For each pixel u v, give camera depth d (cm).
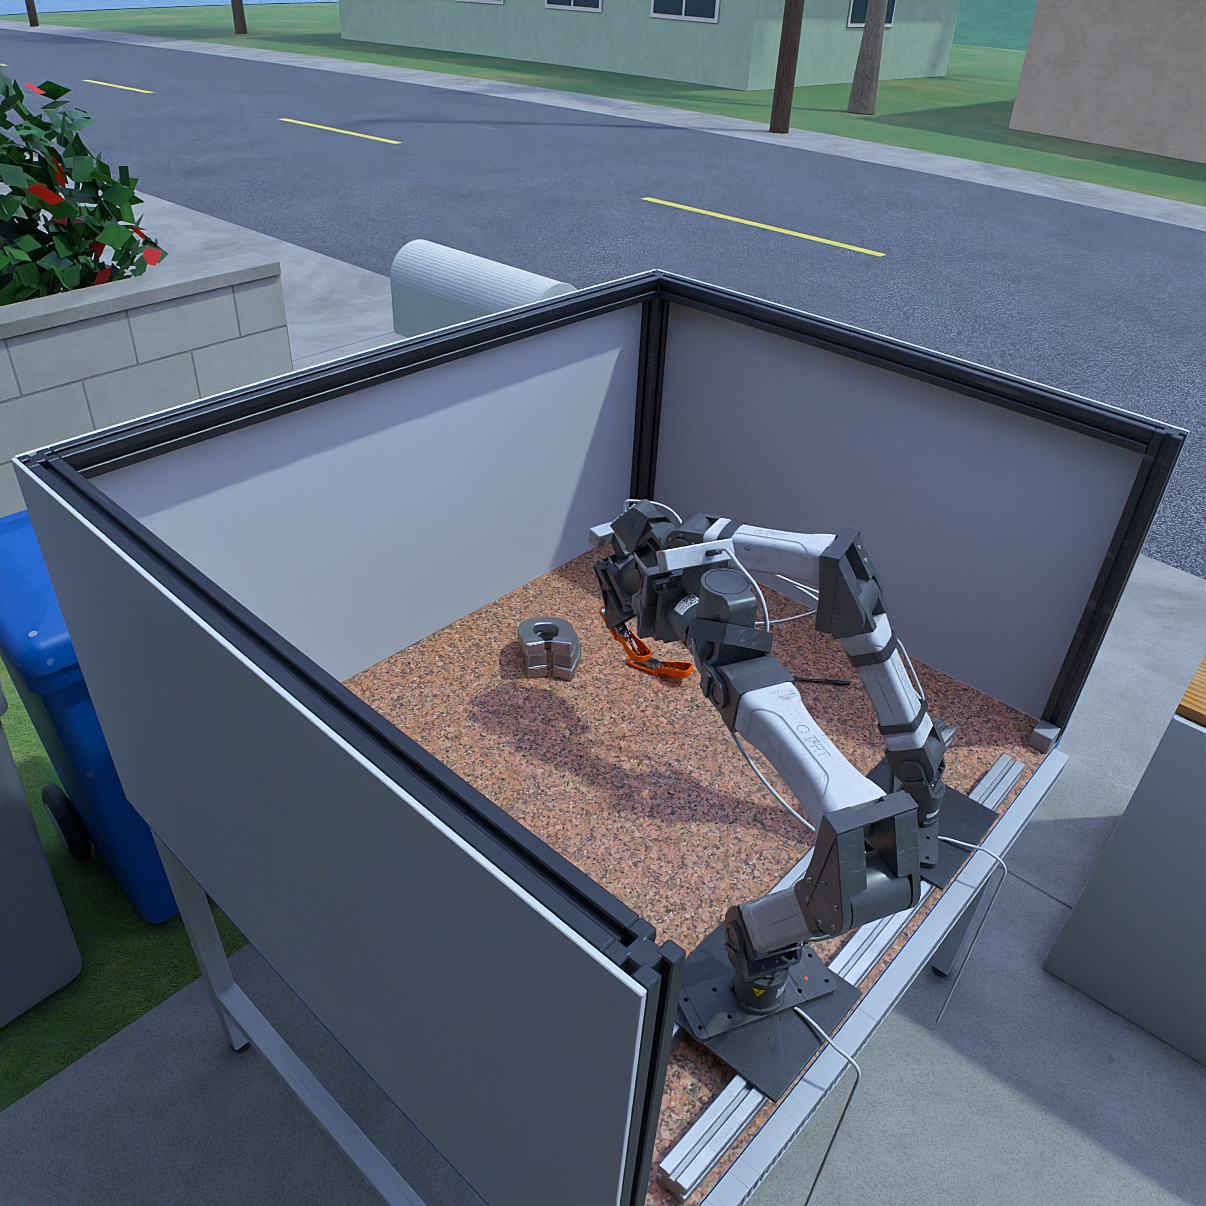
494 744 160.4
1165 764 170.8
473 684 173.0
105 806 180.6
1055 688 161.7
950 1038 195.3
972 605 171.1
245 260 345.7
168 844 138.1
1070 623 159.4
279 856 99.8
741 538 134.7
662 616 116.2
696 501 207.6
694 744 162.4
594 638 185.9
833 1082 116.2
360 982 98.4
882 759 154.5
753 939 108.2
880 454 171.8
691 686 175.1
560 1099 74.0
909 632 183.0
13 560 170.4
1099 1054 192.8
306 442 144.6
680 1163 102.0
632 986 58.6
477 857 66.5
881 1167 173.1
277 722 83.1
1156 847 178.7
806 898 91.1
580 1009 64.7
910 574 177.6
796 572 131.9
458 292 215.3
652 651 183.3
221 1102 177.9
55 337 299.4
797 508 189.6
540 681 174.5
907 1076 188.2
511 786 152.6
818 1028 113.7
